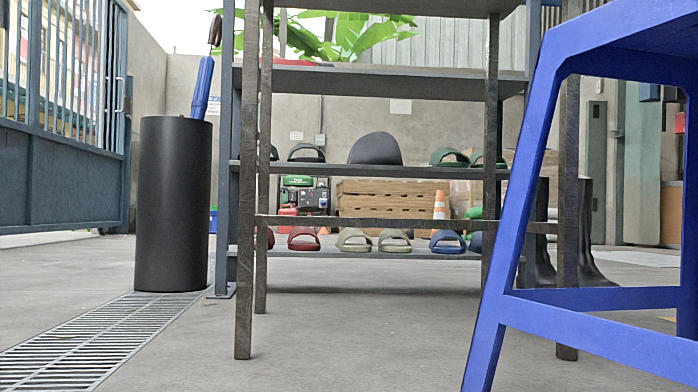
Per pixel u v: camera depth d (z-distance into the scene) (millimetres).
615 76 702
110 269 2053
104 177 4293
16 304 1290
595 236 5021
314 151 6489
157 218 1507
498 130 1816
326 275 2012
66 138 3547
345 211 5366
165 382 734
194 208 1542
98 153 4113
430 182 5455
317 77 1559
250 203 855
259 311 1227
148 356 860
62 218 3565
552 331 560
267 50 1241
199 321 1134
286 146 6460
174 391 699
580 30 602
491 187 1283
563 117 913
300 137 6454
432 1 1232
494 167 1284
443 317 1245
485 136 1294
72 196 3709
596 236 5022
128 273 1940
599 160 5039
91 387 712
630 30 537
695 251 790
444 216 5095
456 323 1180
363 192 5391
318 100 6507
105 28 4246
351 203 5393
